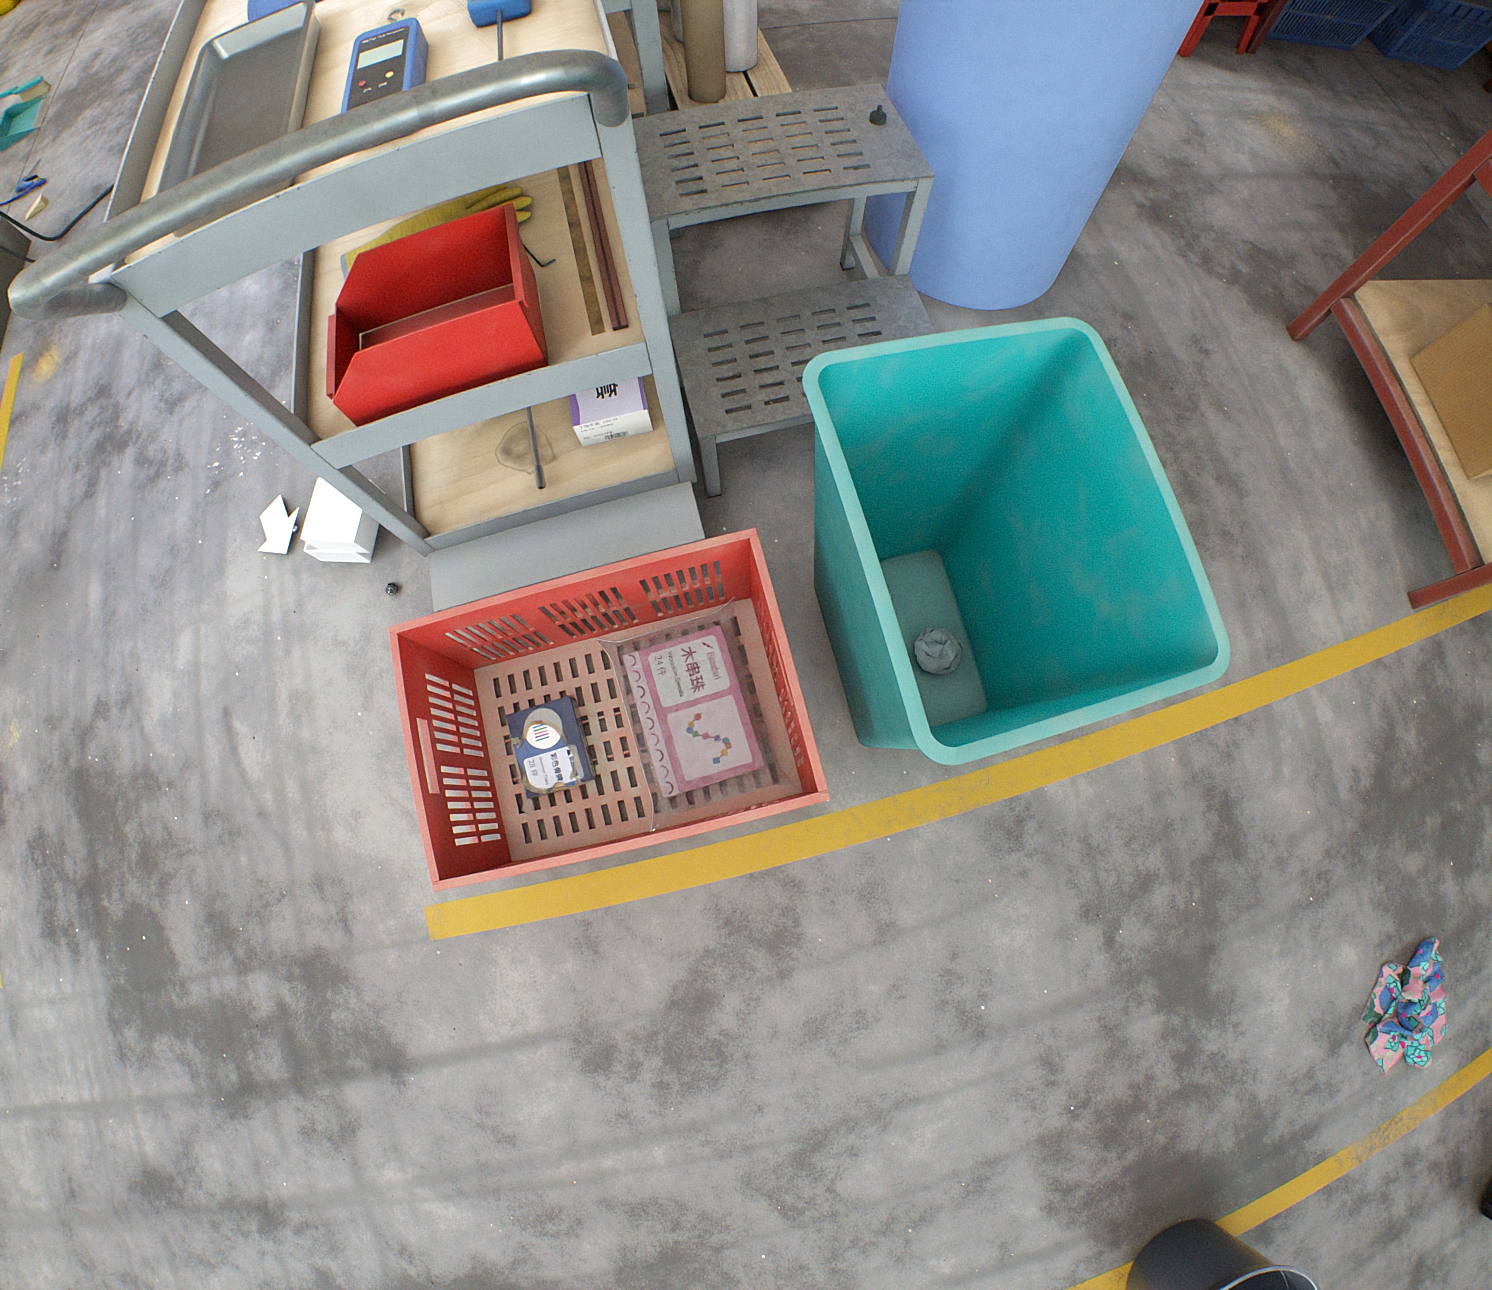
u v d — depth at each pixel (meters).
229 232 0.393
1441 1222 0.894
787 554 1.195
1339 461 1.250
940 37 0.794
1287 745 1.122
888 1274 0.934
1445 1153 0.929
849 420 0.730
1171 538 0.602
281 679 1.150
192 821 1.092
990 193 1.005
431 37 0.460
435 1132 0.986
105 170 1.501
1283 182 1.441
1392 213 1.442
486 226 0.654
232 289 1.352
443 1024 1.029
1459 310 1.139
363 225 0.440
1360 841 1.080
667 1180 0.976
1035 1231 0.946
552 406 1.064
